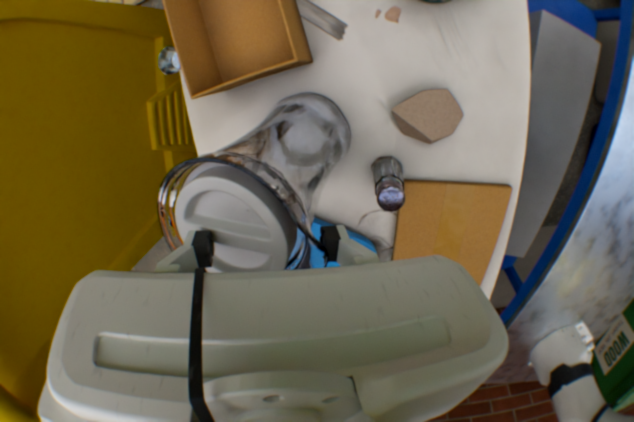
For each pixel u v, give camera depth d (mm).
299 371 71
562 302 410
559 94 608
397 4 292
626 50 212
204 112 402
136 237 755
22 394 254
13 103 305
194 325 86
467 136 350
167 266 129
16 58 283
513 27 268
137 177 747
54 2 310
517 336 468
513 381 556
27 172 368
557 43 543
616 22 515
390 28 308
